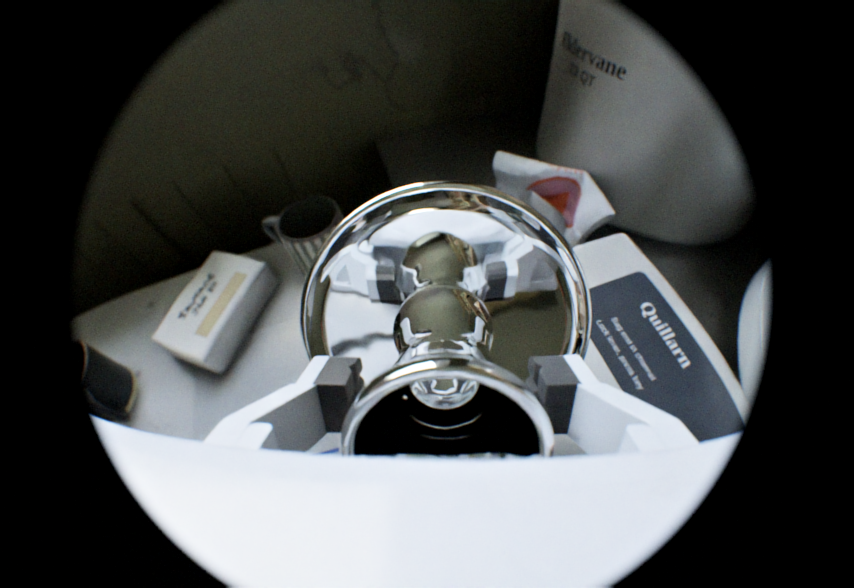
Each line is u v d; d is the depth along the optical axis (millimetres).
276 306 398
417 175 439
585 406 76
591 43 241
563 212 363
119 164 391
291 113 433
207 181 472
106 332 402
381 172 565
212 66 347
